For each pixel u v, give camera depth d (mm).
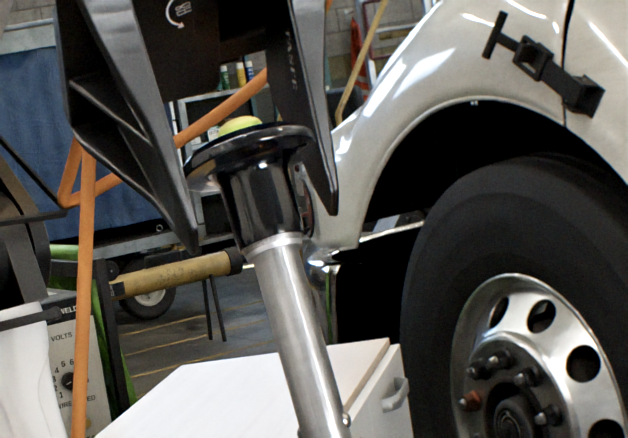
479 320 3315
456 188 3241
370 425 2300
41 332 782
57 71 9391
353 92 10675
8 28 9167
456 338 3359
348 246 3623
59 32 541
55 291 3807
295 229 514
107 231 10417
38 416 767
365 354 2575
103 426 3674
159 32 560
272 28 557
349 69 13872
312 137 519
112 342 3683
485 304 3284
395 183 4104
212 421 2276
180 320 9510
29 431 762
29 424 763
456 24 3077
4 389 761
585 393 2952
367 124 3453
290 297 511
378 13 8265
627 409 2847
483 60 2987
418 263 3411
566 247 2904
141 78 519
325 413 503
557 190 2925
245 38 582
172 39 564
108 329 3677
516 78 2899
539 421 2983
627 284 2773
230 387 2512
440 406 3452
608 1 2738
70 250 3881
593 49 2726
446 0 3176
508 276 3131
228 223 13232
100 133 568
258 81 762
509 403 3117
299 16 528
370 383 2397
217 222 13449
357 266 4258
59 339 3621
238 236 518
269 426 2171
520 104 2901
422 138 4119
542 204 2956
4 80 9262
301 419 507
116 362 3689
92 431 3664
